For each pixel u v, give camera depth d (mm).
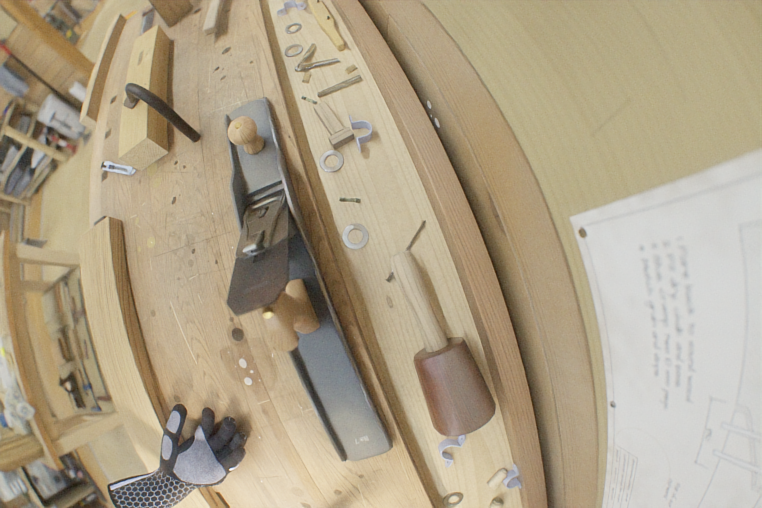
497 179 292
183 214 343
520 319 343
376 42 381
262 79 371
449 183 352
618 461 134
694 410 66
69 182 1263
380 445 304
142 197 346
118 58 393
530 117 174
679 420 77
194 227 341
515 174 254
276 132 351
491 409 281
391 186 389
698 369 70
